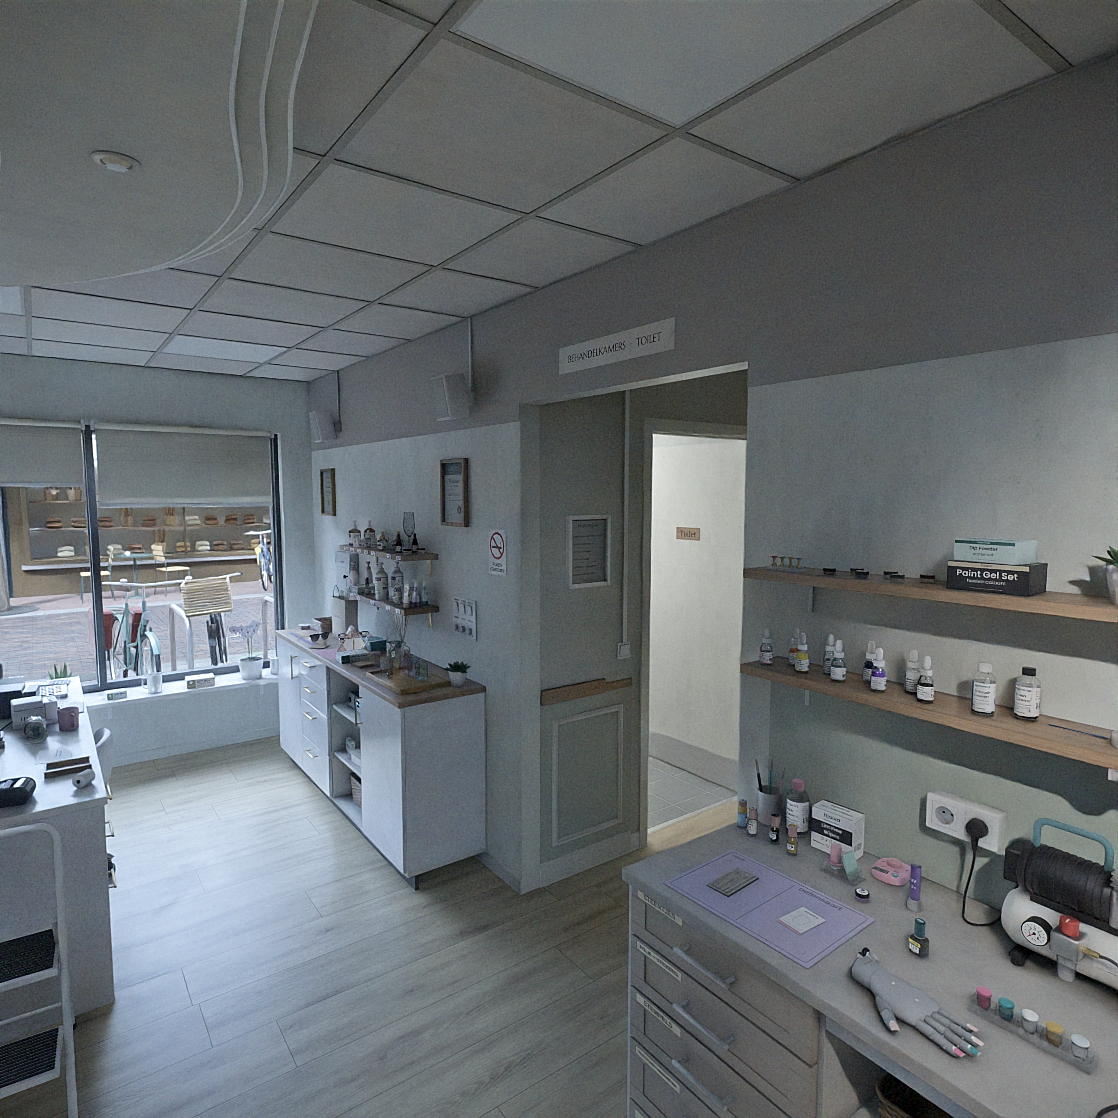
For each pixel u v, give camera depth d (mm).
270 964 2752
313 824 3898
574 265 2562
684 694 4597
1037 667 1494
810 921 1526
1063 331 1421
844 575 1733
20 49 1047
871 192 1722
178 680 4981
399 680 3445
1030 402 1477
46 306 3159
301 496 5300
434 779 3251
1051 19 1245
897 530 1718
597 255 2455
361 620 4672
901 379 1691
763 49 1314
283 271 2644
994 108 1501
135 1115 2098
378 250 2403
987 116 1512
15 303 3101
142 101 1180
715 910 1567
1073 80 1389
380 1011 2503
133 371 4615
